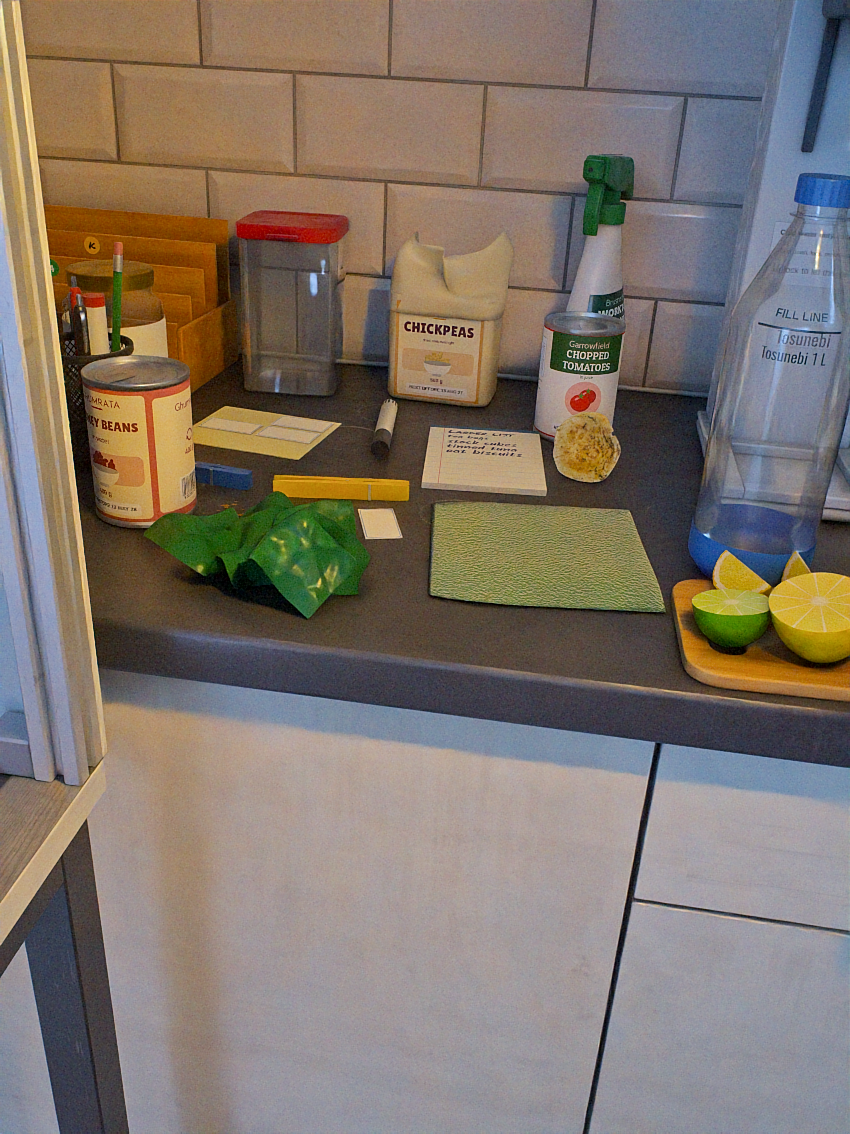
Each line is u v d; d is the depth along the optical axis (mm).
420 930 741
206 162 1102
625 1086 780
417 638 635
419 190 1080
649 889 689
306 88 1051
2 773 604
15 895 530
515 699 615
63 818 576
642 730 610
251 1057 835
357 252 1117
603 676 607
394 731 665
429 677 617
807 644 590
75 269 894
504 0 987
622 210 968
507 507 808
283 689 639
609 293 991
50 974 652
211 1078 856
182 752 701
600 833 675
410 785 682
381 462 901
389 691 627
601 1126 804
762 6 955
